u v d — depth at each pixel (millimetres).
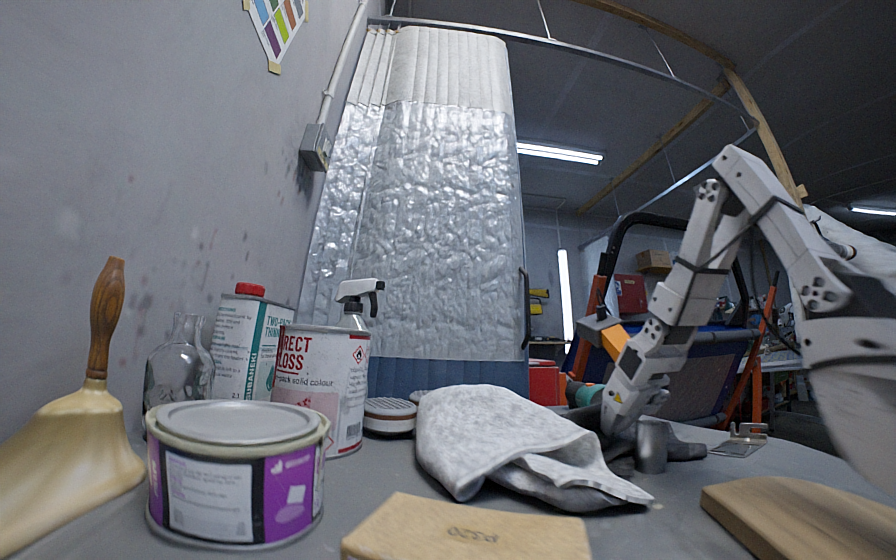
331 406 261
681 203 3011
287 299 580
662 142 2046
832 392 91
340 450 256
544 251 3213
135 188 209
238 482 111
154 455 104
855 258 754
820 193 2174
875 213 2436
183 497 96
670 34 1177
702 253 199
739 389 1101
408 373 573
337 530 141
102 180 166
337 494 185
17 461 92
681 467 208
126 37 149
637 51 1400
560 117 2002
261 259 467
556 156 2320
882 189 2021
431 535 115
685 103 1686
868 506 106
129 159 194
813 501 103
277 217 512
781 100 1323
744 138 1279
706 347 1053
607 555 111
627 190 2874
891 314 88
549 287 3081
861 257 741
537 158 2494
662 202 3038
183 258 287
